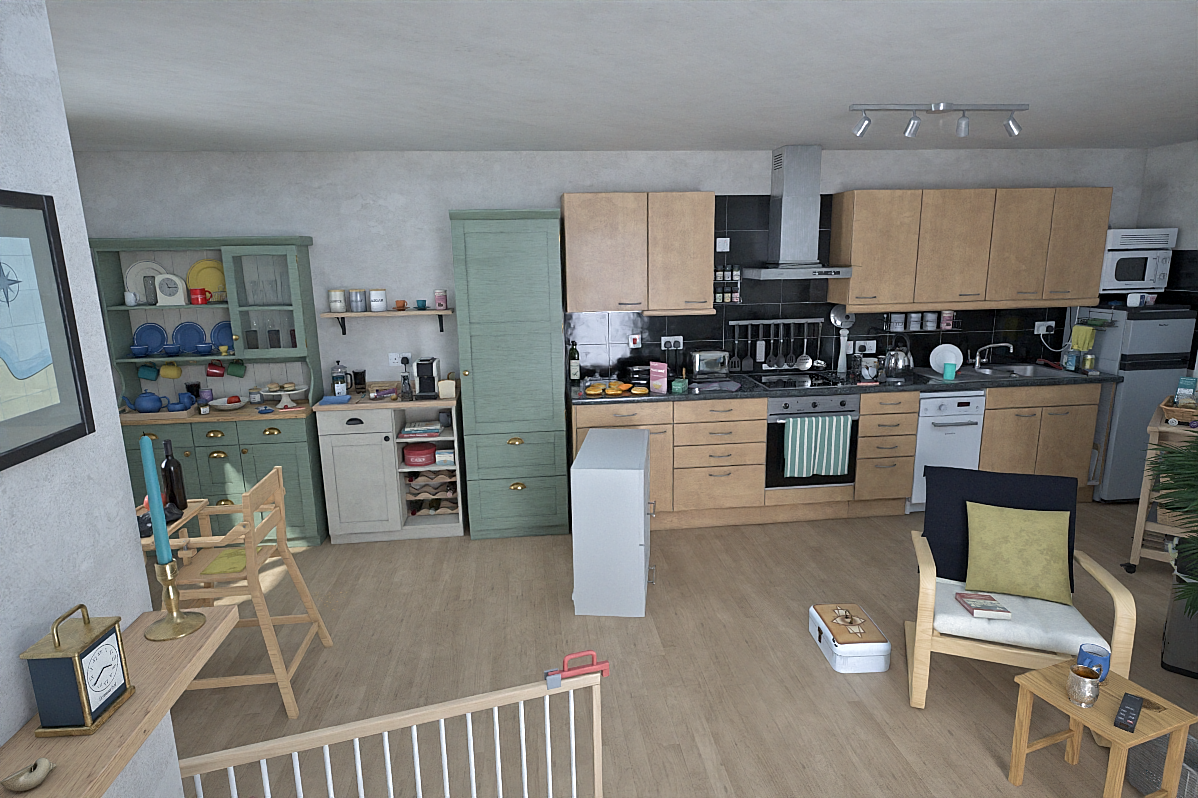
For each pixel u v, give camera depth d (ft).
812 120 11.432
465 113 10.342
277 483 9.452
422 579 12.513
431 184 14.146
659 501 14.131
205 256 13.858
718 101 9.830
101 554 3.672
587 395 13.736
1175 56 7.978
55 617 3.306
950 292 14.814
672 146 13.964
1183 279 15.010
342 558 13.450
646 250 13.878
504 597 11.801
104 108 9.641
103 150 13.301
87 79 8.093
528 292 13.195
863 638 9.593
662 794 7.470
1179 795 6.966
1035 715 8.628
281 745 4.767
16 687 3.046
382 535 14.189
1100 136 13.835
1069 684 6.886
